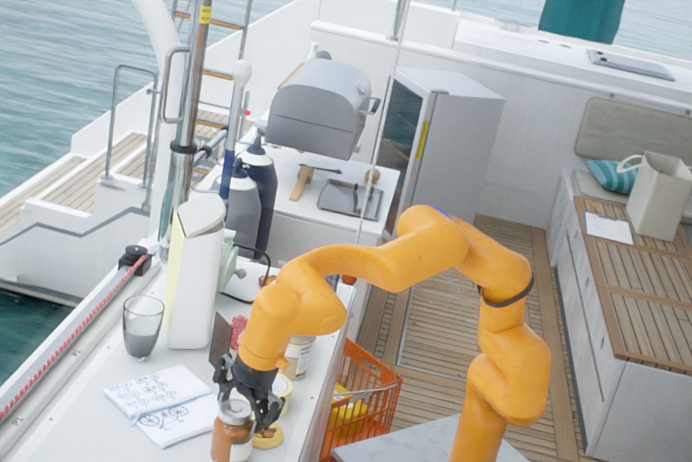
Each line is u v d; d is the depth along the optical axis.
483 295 1.712
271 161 3.065
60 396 1.763
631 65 5.492
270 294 1.426
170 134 3.080
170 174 2.298
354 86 3.440
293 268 1.498
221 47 6.225
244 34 4.384
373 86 5.293
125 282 2.131
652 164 4.592
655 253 4.165
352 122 3.282
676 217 4.297
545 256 5.059
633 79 5.227
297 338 1.845
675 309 3.624
